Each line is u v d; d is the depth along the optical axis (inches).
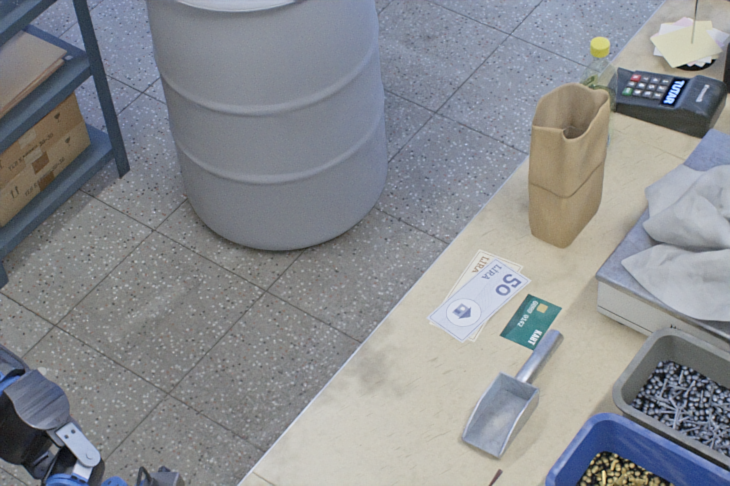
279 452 80.90
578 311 85.58
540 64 152.03
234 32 118.74
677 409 77.45
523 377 81.32
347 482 79.38
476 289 86.98
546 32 155.08
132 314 134.90
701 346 78.05
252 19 117.93
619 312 83.51
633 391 78.19
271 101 123.39
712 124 93.03
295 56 120.79
